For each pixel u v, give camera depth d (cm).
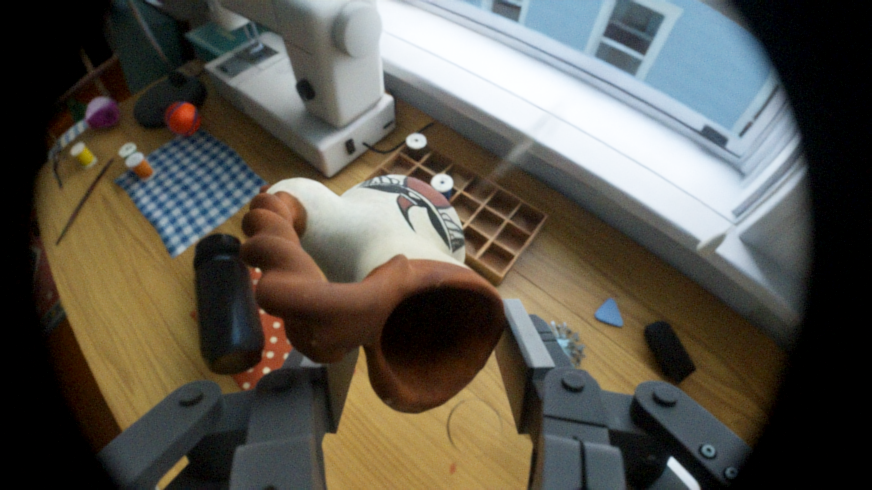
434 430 39.2
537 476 5.3
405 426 39.4
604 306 46.9
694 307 47.2
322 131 53.6
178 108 58.5
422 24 67.2
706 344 44.3
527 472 36.9
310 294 6.5
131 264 49.3
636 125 52.9
